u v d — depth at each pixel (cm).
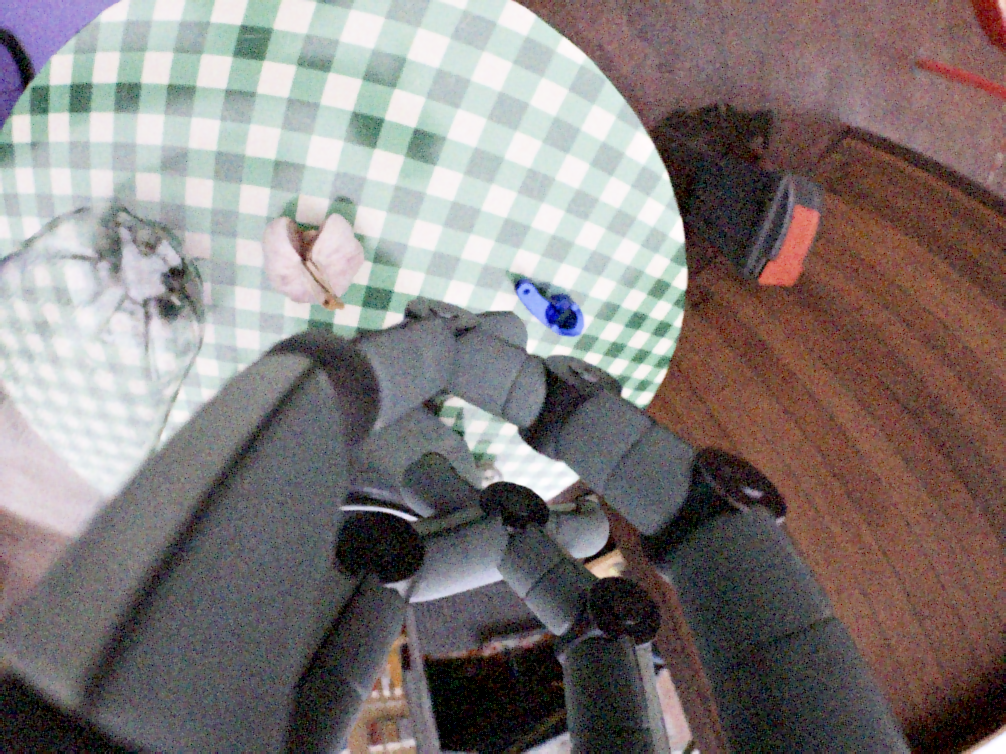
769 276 105.6
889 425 81.0
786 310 123.0
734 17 76.3
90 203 12.9
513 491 8.8
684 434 140.5
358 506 15.2
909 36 63.3
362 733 179.4
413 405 6.1
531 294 24.4
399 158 17.7
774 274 105.2
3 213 9.8
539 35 14.0
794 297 121.6
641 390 38.2
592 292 27.3
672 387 152.3
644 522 5.1
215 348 22.9
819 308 112.1
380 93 14.9
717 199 118.5
